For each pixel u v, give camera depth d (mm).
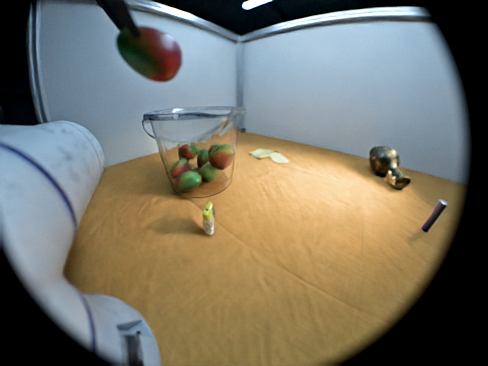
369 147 624
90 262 180
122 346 59
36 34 225
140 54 122
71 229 93
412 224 208
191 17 665
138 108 651
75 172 124
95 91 482
